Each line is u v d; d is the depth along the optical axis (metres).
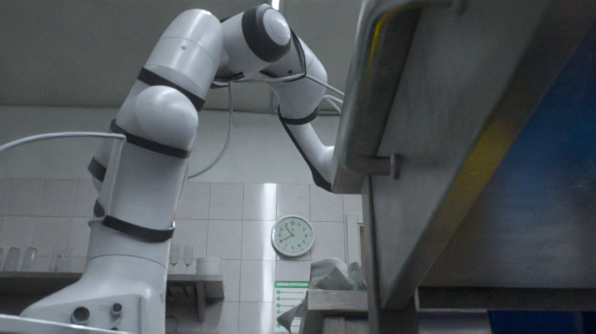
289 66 1.231
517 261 0.506
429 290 0.585
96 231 0.852
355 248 3.729
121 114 0.887
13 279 3.292
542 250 0.485
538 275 0.535
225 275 3.637
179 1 3.303
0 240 3.682
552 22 0.246
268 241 3.747
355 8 3.348
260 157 4.012
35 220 3.750
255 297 3.583
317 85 1.264
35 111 4.108
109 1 3.301
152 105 0.854
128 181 0.860
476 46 0.322
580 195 0.403
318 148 1.417
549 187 0.393
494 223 0.441
